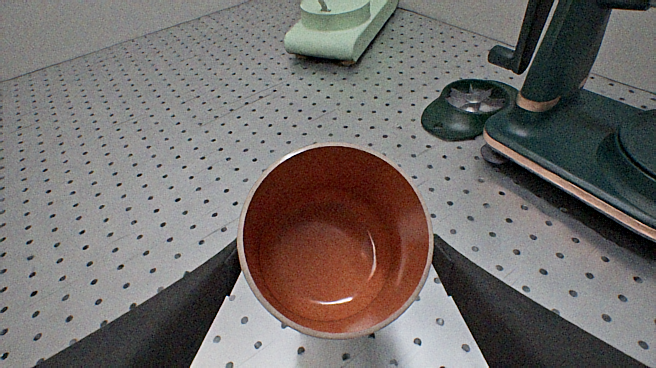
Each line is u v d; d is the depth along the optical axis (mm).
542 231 315
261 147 439
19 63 646
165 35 732
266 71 578
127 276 323
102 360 68
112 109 539
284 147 434
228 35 700
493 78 499
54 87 611
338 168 176
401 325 269
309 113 481
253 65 598
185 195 391
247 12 788
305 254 210
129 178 421
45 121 533
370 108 476
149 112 523
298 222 215
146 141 471
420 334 263
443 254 127
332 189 215
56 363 67
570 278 282
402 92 496
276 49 635
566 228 315
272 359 260
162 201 388
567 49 294
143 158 445
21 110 564
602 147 320
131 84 591
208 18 779
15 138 507
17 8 604
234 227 352
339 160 165
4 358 284
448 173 377
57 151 474
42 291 321
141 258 336
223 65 609
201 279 106
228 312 289
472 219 335
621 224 288
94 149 469
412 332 264
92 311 302
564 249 301
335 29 551
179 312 89
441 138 423
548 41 300
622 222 285
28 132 515
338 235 215
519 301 90
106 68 646
